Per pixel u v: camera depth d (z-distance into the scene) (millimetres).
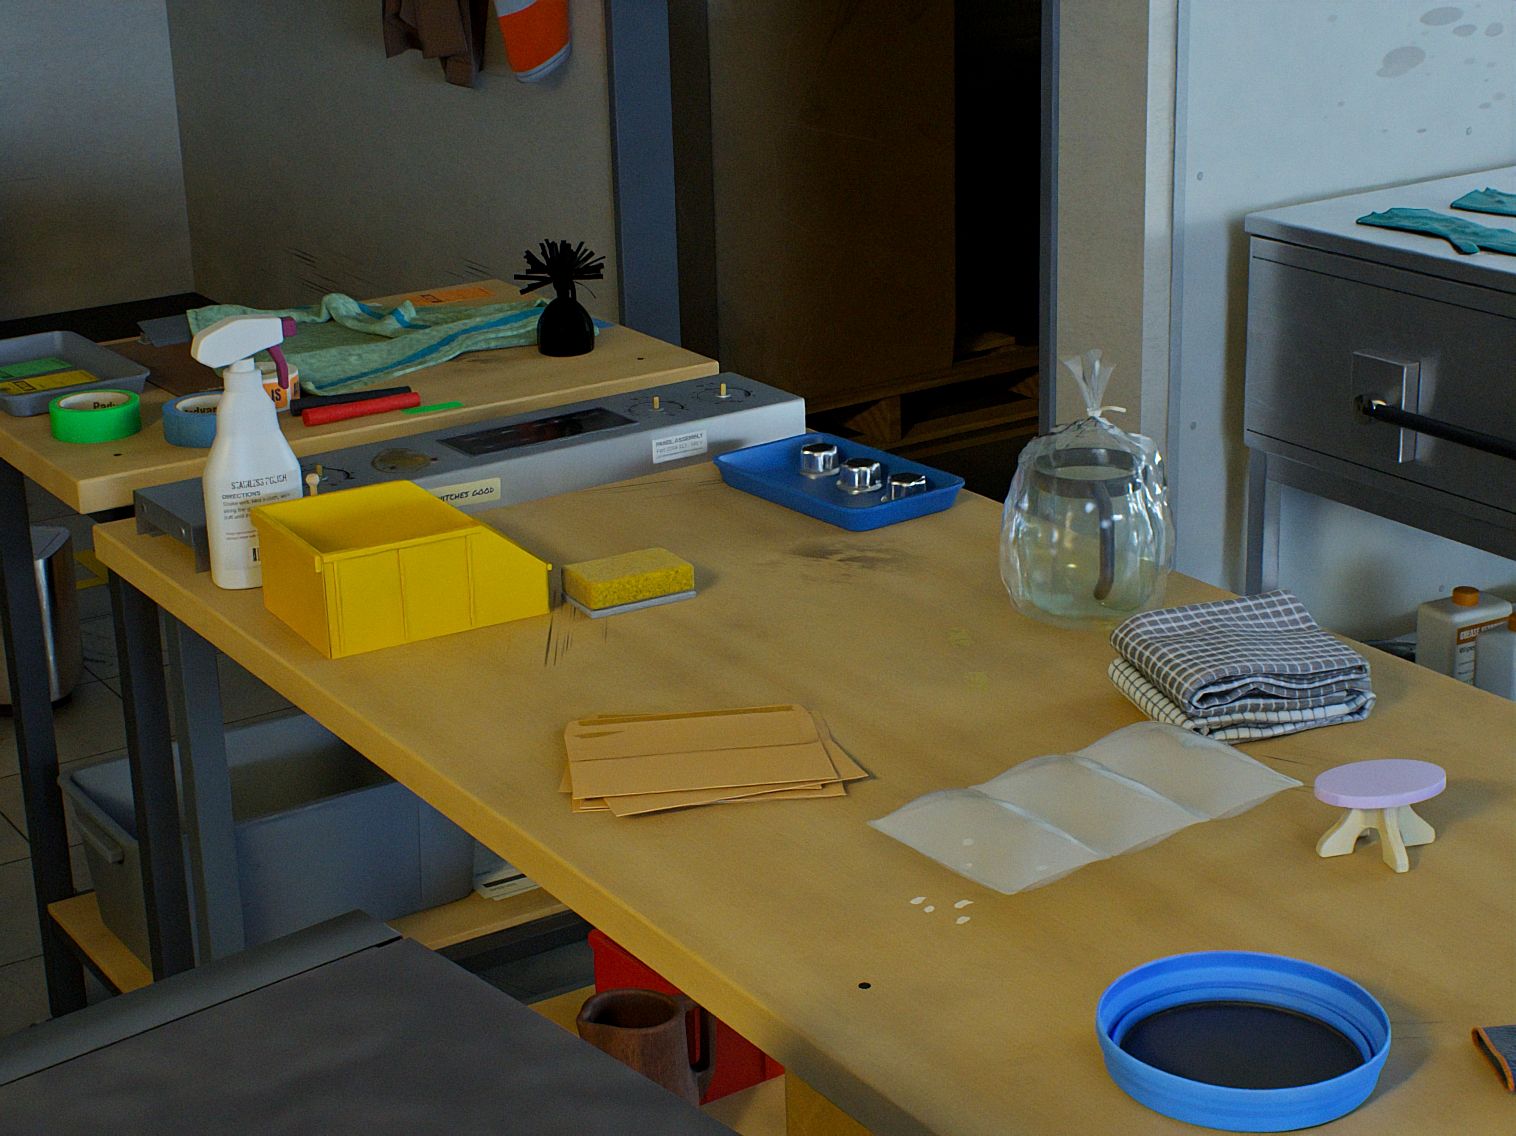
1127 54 3859
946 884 1942
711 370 3228
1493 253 3613
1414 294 3655
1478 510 3636
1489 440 3525
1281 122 3989
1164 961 1748
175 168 7162
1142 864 1964
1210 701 2144
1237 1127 1604
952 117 5946
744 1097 2955
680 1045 2779
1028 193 8663
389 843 3346
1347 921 1869
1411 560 4397
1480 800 2055
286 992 1302
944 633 2434
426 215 5951
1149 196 3891
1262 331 3926
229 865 2908
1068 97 3990
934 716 2246
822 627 2458
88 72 6969
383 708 2299
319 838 3285
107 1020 1281
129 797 3415
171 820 3046
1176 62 3853
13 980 3704
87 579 5318
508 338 3314
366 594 2415
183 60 7008
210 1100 1207
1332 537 4281
